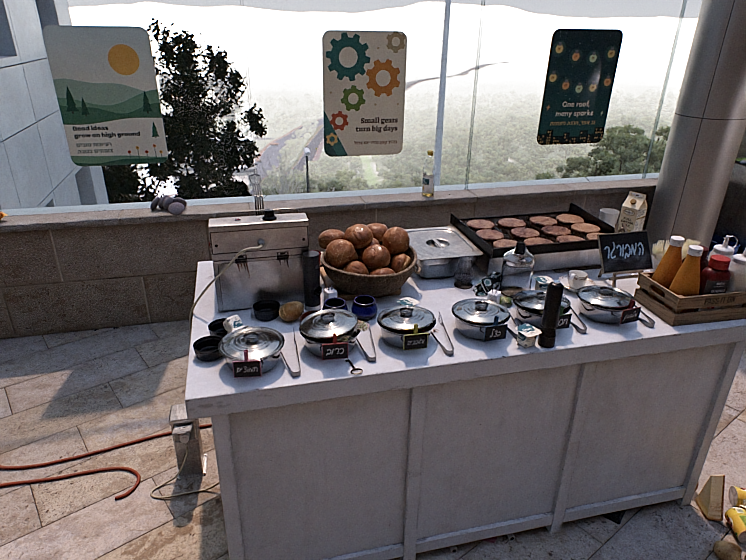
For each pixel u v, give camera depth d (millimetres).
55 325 3287
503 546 2002
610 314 1782
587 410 1851
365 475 1728
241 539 1687
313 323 1630
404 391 1626
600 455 1964
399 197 3541
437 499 1854
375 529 1841
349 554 1856
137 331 3338
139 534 2031
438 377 1599
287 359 1597
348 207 3398
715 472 2352
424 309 1737
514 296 1845
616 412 1890
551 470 1934
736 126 3303
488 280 1995
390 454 1717
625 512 2151
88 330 3343
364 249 2001
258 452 1588
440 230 2333
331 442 1639
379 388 1563
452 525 1927
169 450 2423
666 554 1986
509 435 1810
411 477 1756
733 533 2074
